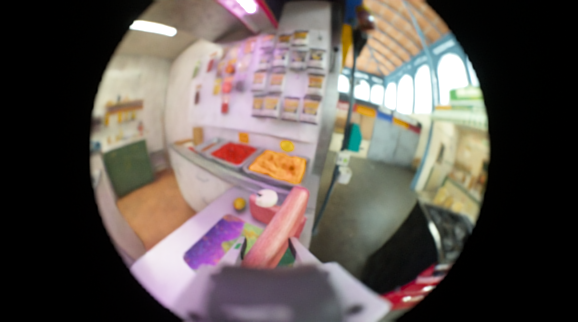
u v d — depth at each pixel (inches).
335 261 28.71
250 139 32.28
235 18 16.87
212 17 12.95
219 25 18.16
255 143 32.10
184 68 35.89
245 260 2.78
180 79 38.46
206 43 28.56
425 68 81.28
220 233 9.76
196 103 32.71
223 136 35.26
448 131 42.37
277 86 23.97
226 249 8.02
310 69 22.53
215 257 6.53
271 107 24.40
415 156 150.72
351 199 71.57
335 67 21.29
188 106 39.05
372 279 12.15
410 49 93.74
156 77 33.37
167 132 55.16
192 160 25.04
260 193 13.04
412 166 152.45
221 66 26.85
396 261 10.06
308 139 26.86
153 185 38.31
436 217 7.71
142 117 32.79
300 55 20.69
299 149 28.89
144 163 32.91
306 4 15.87
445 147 48.65
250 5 10.71
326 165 132.55
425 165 68.12
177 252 4.51
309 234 12.24
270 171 21.57
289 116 25.06
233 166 21.50
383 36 129.31
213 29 19.24
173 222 27.33
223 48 26.55
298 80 24.01
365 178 106.99
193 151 30.37
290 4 16.91
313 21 18.23
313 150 27.95
